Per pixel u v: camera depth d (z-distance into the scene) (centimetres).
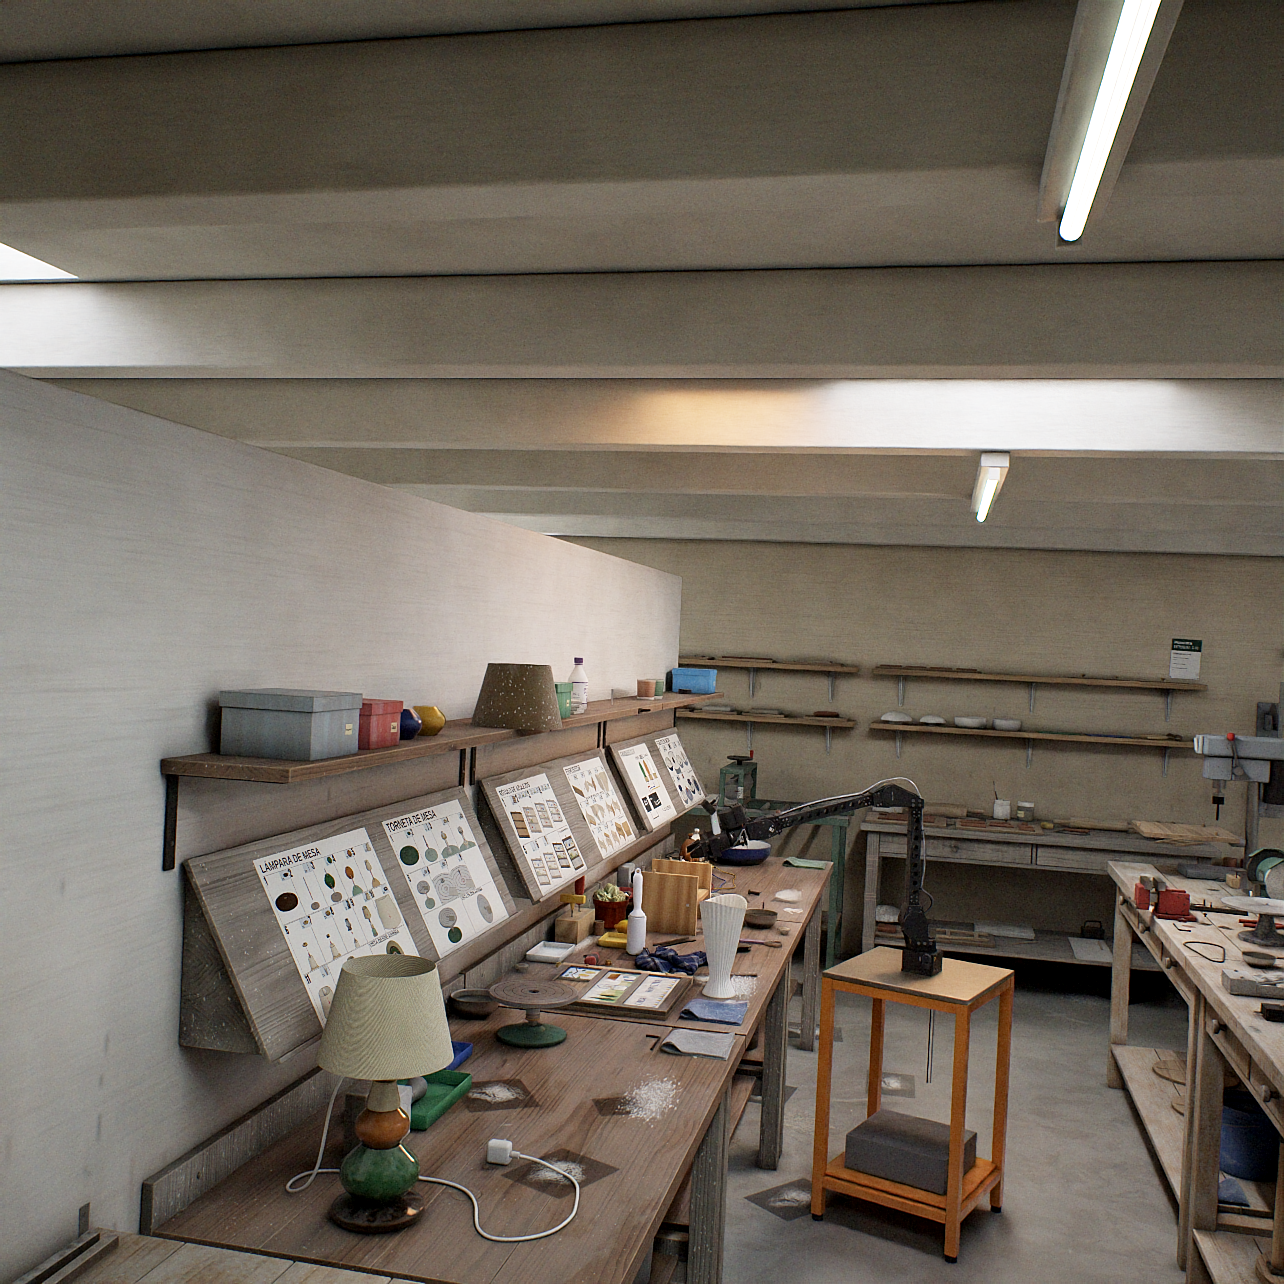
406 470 528.3
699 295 277.0
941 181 162.2
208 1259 171.3
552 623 377.3
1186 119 152.0
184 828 196.1
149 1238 176.4
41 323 314.1
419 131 174.0
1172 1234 383.7
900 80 159.5
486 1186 209.6
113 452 175.0
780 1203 391.9
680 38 165.8
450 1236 191.7
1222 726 675.6
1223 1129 387.0
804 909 444.5
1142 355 256.6
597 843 382.5
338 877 233.5
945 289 265.3
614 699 444.0
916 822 388.5
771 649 729.7
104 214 191.7
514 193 174.1
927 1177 370.6
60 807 167.9
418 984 192.2
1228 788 674.9
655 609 512.9
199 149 181.5
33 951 164.1
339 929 225.8
